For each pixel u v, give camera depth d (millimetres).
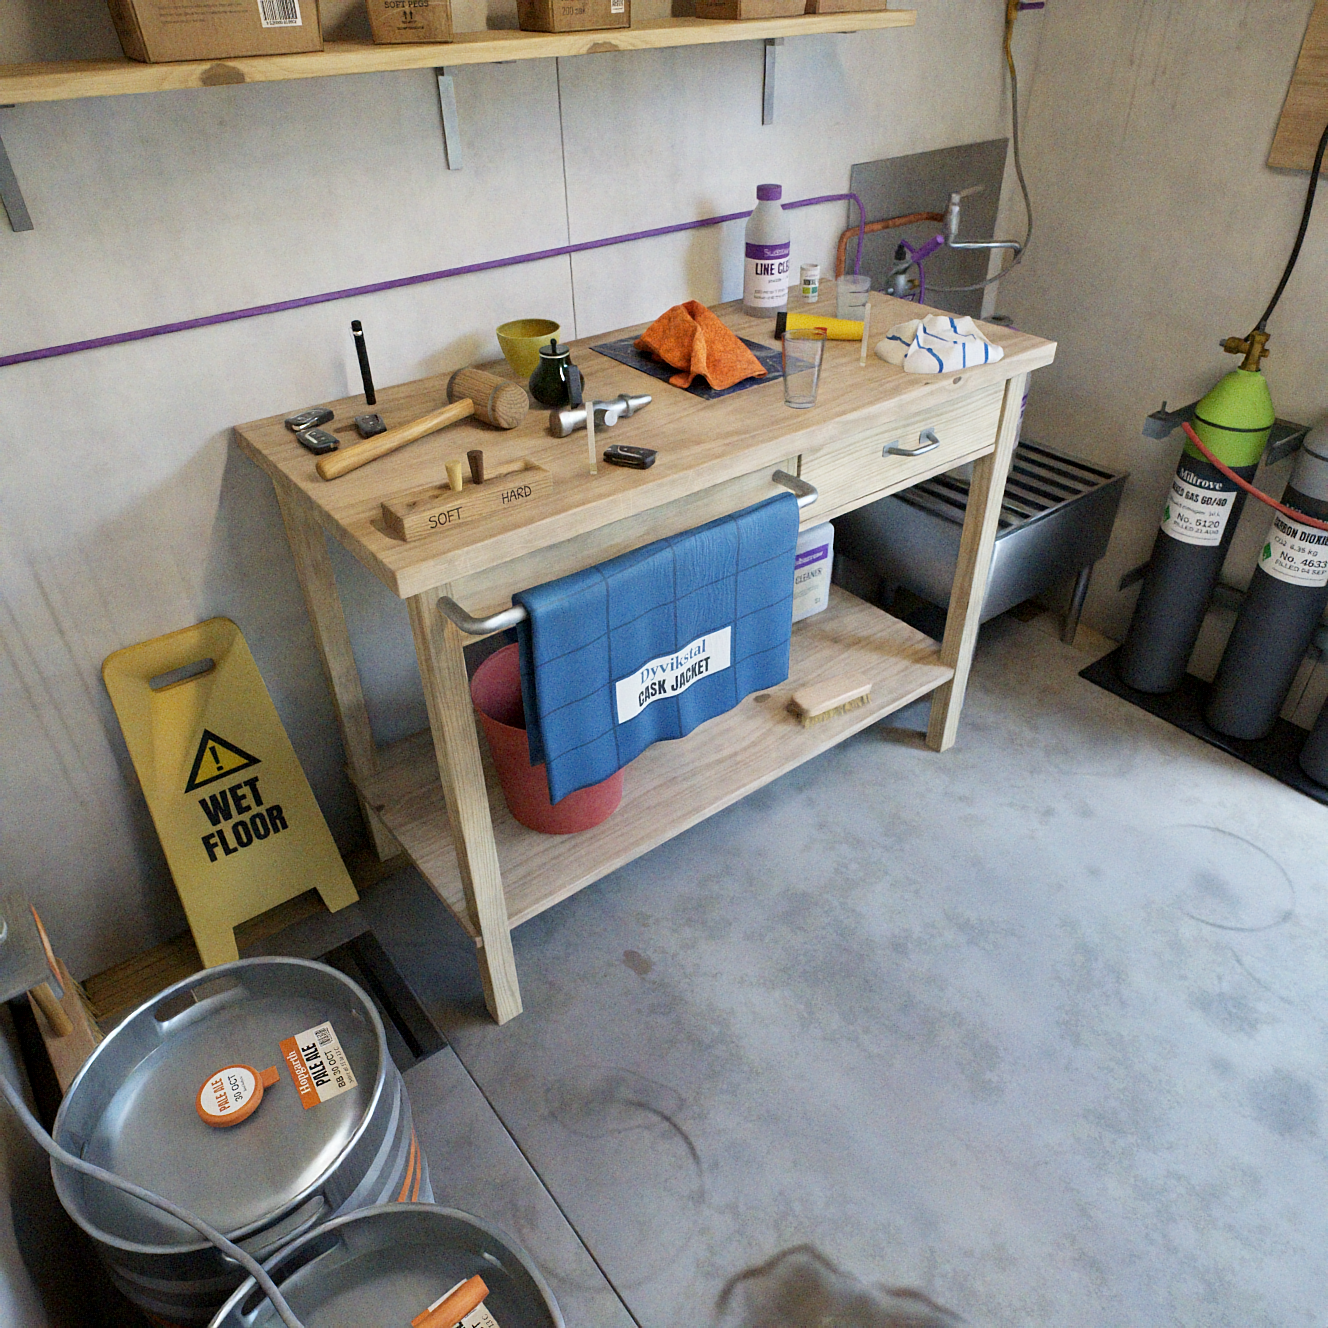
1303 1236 1346
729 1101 1522
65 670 1467
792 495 1345
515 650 1703
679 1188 1417
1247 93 1834
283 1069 1186
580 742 1290
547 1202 1405
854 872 1893
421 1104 1530
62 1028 1495
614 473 1286
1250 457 1942
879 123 1933
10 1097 927
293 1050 1208
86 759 1548
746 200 1825
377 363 1542
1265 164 1853
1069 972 1699
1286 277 1881
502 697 1713
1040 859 1909
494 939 1524
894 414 1492
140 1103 1161
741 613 1375
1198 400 2078
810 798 2059
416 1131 1353
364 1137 1092
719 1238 1361
